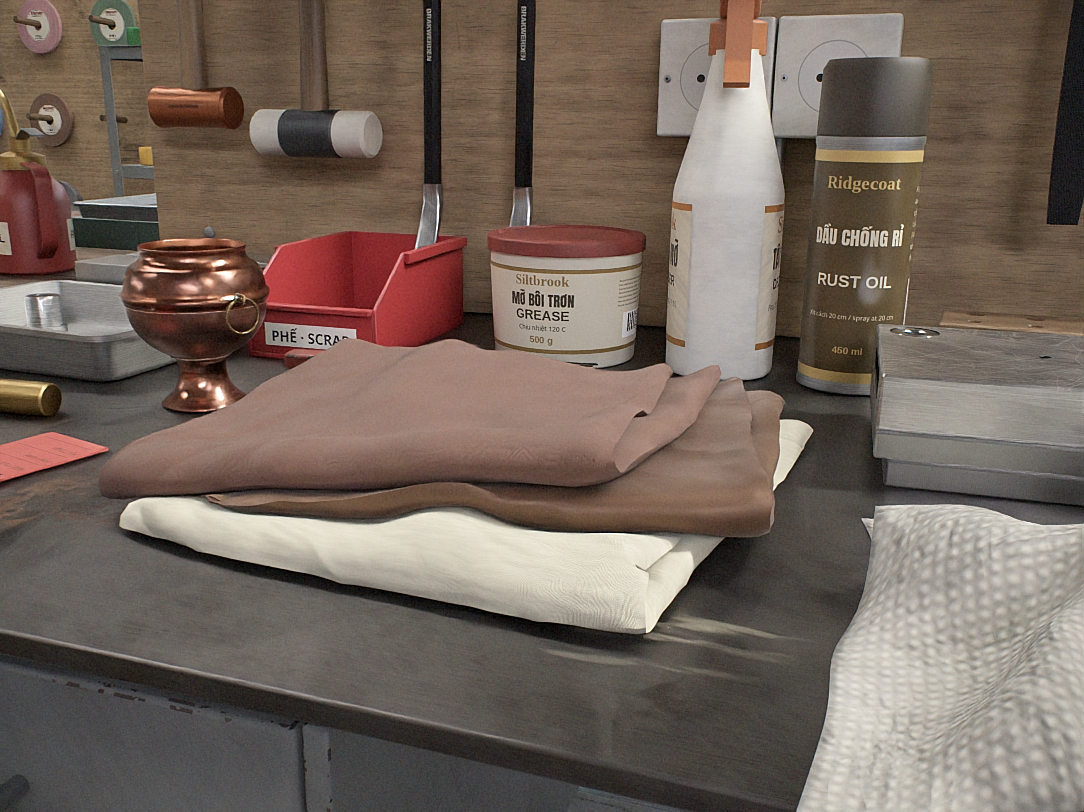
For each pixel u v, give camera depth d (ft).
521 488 1.330
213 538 1.344
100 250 3.790
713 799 0.913
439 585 1.219
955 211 2.503
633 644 1.152
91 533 1.442
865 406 2.100
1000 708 0.903
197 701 1.355
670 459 1.553
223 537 1.340
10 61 11.943
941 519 1.202
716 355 2.264
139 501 1.447
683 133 2.553
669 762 0.945
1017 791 0.845
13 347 2.267
